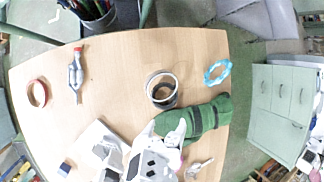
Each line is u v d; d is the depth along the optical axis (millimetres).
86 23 405
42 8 704
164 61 341
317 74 439
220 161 478
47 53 267
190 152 428
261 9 626
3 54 663
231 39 1156
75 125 332
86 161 272
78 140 328
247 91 1346
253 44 1225
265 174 1767
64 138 333
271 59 1237
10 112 826
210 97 393
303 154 630
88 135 331
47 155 331
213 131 427
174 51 339
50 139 323
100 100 332
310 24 1136
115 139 348
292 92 756
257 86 1238
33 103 282
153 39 322
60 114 315
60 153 340
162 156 152
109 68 318
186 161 436
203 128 347
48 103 300
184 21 1032
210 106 356
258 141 1284
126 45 313
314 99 492
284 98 866
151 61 335
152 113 368
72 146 344
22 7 593
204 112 346
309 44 1682
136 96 348
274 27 698
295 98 725
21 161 951
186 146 418
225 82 392
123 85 335
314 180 810
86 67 305
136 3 797
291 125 782
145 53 327
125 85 336
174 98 344
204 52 355
